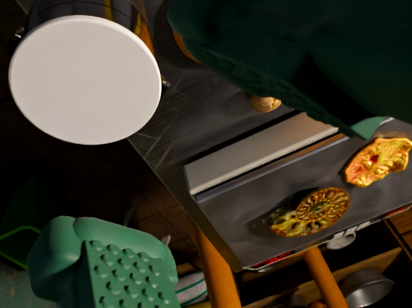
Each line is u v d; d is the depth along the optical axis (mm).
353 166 441
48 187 1511
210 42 69
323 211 472
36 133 1409
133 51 166
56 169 1552
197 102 432
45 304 1558
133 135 447
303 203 451
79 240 82
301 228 489
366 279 1713
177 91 416
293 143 429
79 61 164
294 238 536
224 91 429
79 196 1689
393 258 1747
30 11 183
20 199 1405
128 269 82
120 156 1573
